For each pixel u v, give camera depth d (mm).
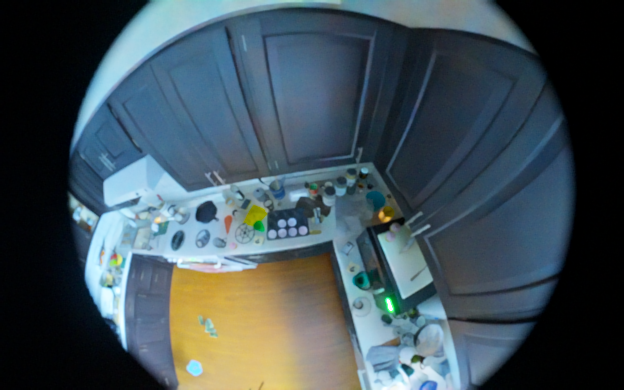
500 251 164
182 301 1092
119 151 281
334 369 804
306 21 243
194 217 1063
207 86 318
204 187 684
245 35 236
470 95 197
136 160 382
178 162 499
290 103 463
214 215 1075
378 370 387
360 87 458
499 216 178
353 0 166
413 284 530
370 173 1427
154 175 442
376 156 795
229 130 479
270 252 1057
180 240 894
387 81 454
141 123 277
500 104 133
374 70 399
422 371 317
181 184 608
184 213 1004
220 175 651
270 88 398
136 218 923
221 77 314
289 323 1173
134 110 223
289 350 954
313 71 383
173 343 617
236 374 626
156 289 865
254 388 537
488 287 174
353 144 702
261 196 1136
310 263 1660
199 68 261
